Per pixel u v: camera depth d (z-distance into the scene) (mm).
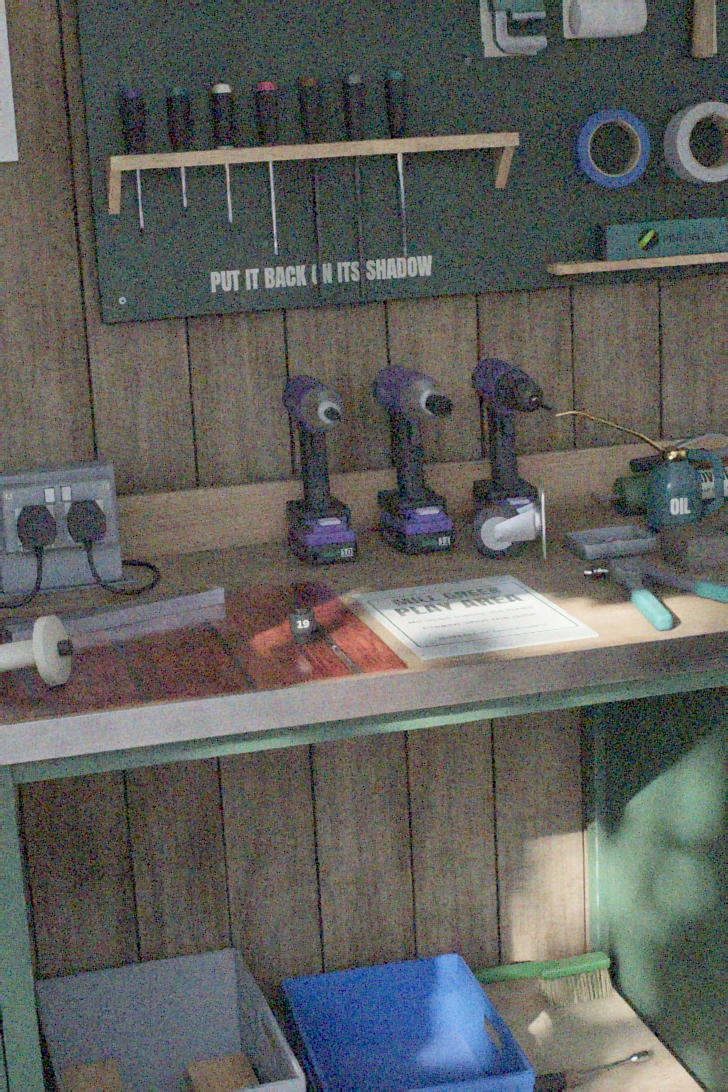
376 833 2957
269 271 2693
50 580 2567
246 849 2906
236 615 2401
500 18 2648
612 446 2891
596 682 2207
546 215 2782
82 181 2619
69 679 2176
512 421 2701
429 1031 2843
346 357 2774
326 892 2958
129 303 2652
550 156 2763
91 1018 2752
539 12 2656
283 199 2676
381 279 2739
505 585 2473
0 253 2612
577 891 3073
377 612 2379
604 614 2332
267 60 2626
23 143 2587
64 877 2840
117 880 2863
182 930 2908
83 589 2574
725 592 2340
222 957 2788
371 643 2254
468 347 2819
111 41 2566
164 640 2309
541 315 2837
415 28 2670
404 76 2681
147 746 2121
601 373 2883
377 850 2964
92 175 2600
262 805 2897
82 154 2611
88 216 2632
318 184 2684
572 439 2894
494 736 2973
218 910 2916
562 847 3048
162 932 2900
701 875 2633
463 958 3047
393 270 2740
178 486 2751
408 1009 2826
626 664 2212
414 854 2983
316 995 2787
